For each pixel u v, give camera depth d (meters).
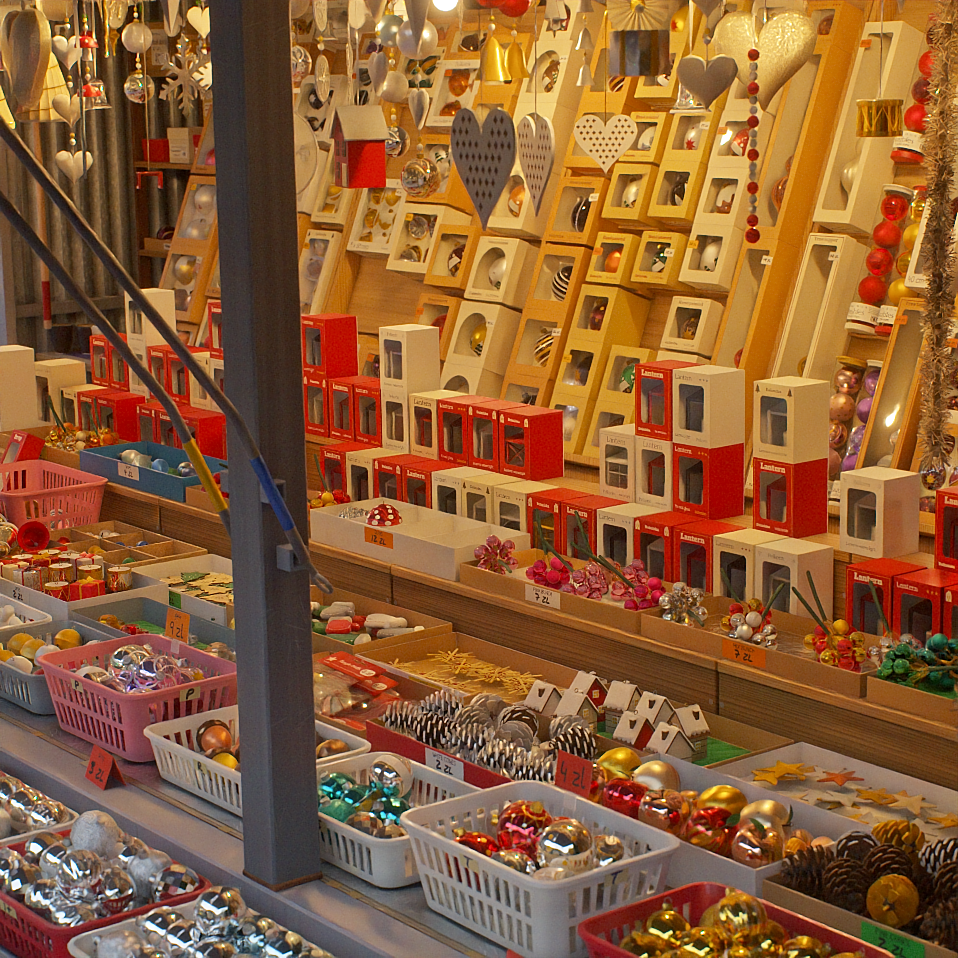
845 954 1.866
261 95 2.052
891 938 1.952
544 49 5.381
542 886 1.953
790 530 2.870
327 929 2.116
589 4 4.700
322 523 3.349
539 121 2.454
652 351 4.840
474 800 2.194
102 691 2.602
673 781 2.305
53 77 3.401
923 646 2.659
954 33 2.544
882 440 4.351
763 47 2.611
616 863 1.997
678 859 2.174
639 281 4.912
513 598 2.986
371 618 3.150
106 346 4.337
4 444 4.257
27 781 2.633
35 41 2.665
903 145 4.459
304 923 2.150
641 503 3.103
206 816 2.423
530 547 3.172
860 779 2.425
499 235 5.529
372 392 3.608
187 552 3.645
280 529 2.137
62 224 7.161
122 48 7.215
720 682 2.660
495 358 5.293
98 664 2.831
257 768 2.189
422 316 5.535
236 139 2.059
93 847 2.179
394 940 2.069
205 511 3.618
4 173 6.953
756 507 2.915
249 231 2.066
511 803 2.224
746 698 2.627
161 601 3.322
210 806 2.453
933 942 1.951
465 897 2.073
